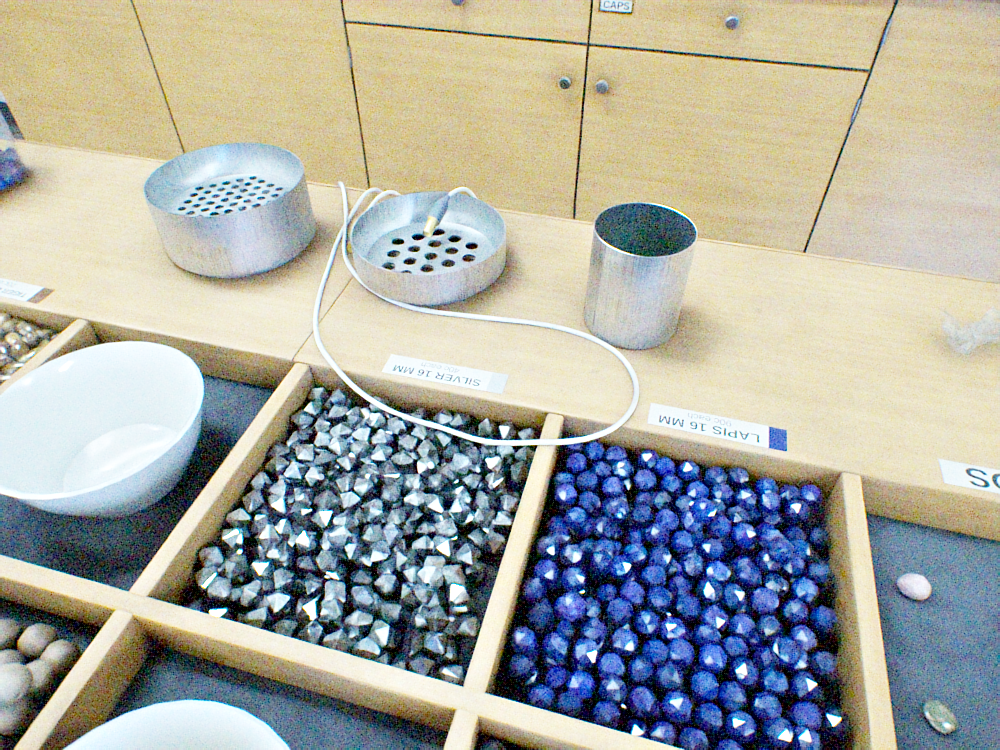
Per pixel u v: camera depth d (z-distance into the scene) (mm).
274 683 374
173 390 492
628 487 455
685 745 330
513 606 385
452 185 1950
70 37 1954
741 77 1553
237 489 441
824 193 1700
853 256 1773
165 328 534
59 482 462
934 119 1506
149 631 375
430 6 1632
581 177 1826
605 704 343
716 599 387
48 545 436
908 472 434
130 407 500
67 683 338
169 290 570
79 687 336
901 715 363
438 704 332
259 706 365
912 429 460
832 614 378
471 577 411
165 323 538
